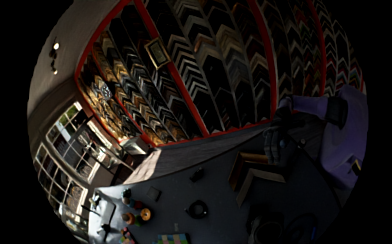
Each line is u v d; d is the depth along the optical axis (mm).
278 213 63
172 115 1488
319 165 228
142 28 762
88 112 1579
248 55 893
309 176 219
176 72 1126
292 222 124
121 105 1488
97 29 630
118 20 630
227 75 1084
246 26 699
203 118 1459
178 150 1933
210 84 1155
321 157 234
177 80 1187
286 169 318
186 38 870
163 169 1682
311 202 129
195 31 802
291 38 620
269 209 231
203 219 304
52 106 547
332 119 151
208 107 1350
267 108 1257
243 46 857
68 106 1026
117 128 1836
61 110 823
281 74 938
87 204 734
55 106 634
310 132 961
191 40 865
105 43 793
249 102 1202
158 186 519
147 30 797
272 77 1013
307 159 278
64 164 648
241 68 996
